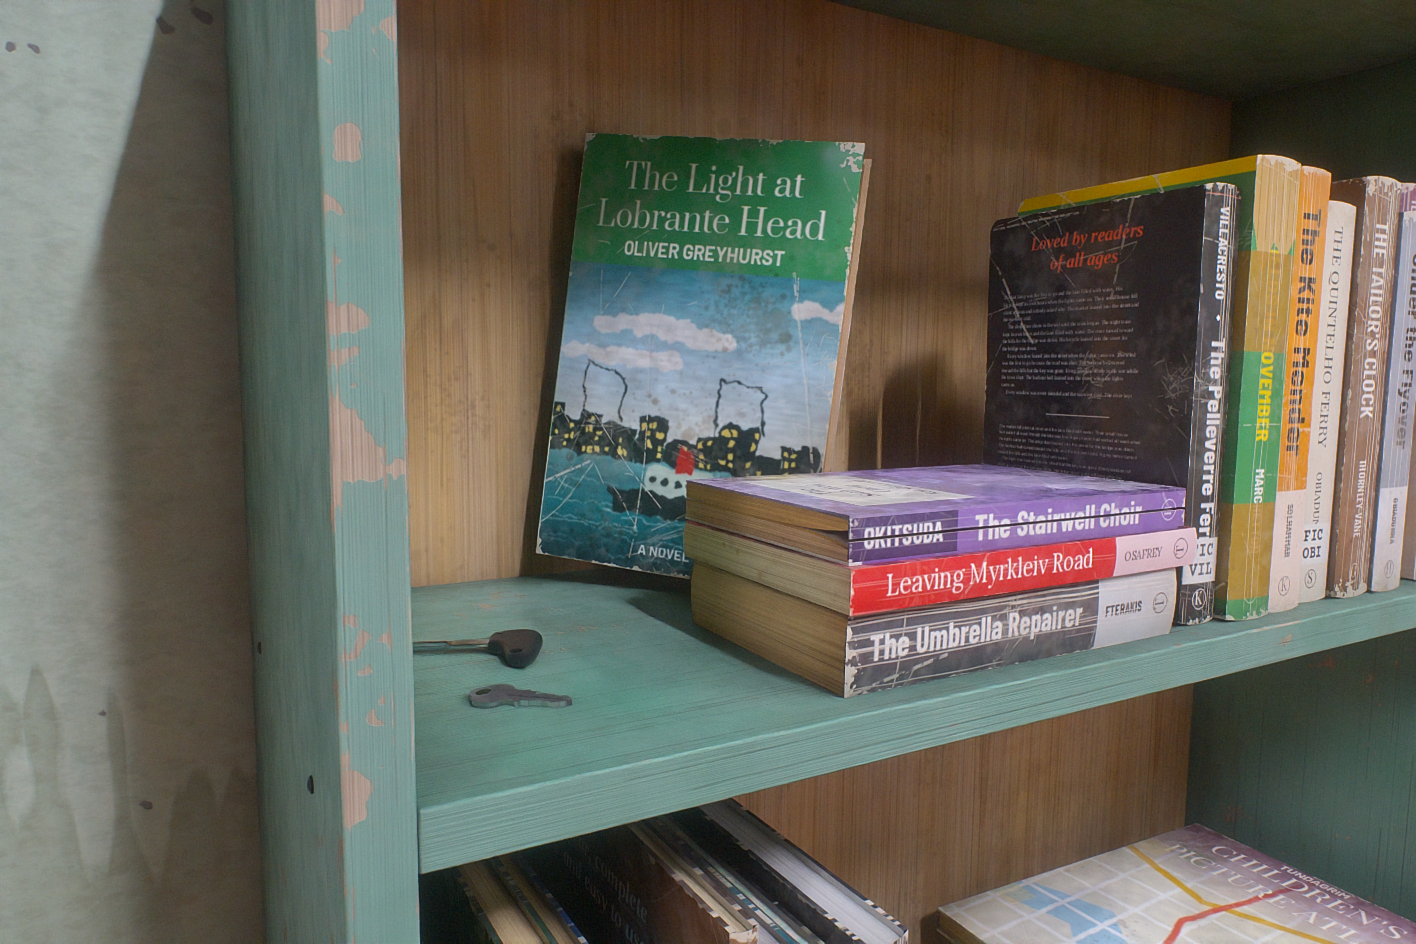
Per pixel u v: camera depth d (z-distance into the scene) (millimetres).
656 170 534
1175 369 469
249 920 525
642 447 537
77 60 449
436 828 273
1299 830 850
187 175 475
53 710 469
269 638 416
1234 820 902
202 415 489
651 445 535
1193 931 728
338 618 252
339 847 263
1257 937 721
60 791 474
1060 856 857
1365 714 799
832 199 506
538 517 579
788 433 513
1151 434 482
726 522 436
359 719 257
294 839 364
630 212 538
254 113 368
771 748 329
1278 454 488
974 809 795
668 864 397
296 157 273
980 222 734
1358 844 808
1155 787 917
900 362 708
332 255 242
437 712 346
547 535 553
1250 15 661
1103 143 793
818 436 509
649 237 535
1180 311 465
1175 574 457
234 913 520
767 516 406
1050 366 535
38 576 461
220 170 482
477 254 545
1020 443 557
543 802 289
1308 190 482
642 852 404
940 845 779
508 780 289
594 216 544
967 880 799
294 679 339
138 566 481
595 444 545
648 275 535
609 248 542
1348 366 523
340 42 238
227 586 503
